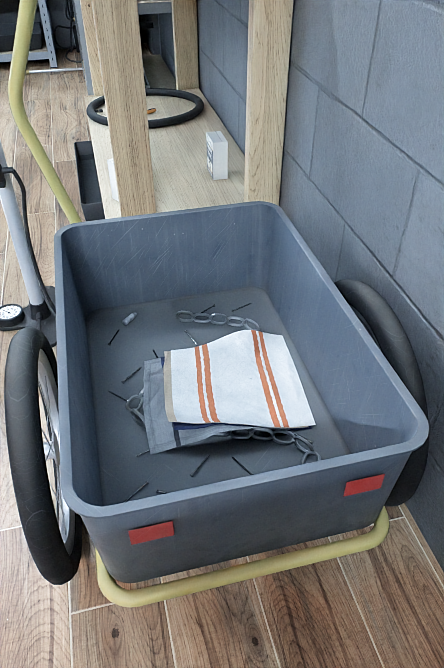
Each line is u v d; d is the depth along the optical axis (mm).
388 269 966
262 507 658
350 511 725
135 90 1207
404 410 697
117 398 963
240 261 1164
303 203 1315
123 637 868
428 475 945
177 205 1482
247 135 1354
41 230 1814
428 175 806
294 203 1376
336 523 740
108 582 723
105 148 1772
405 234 893
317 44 1100
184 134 1860
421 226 845
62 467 619
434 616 892
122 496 814
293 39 1215
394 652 851
